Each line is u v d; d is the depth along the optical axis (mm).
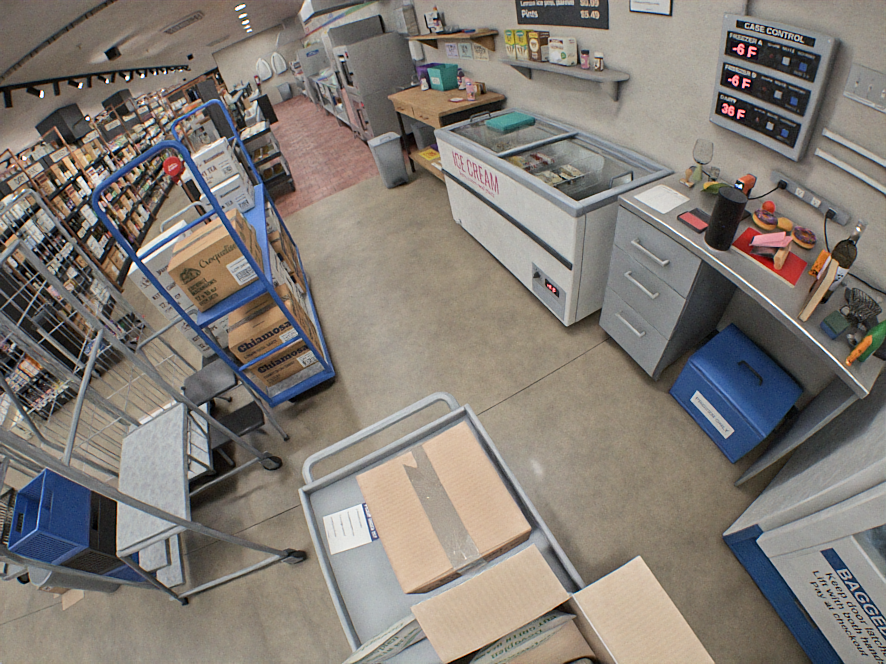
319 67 6666
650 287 1346
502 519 538
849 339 675
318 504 748
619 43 1300
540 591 364
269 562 1320
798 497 762
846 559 518
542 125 2102
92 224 3418
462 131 2213
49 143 3038
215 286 1331
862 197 700
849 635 494
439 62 2935
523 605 359
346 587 623
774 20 648
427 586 510
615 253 1458
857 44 466
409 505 579
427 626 347
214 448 1660
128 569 1260
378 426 817
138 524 886
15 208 2019
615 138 1724
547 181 1827
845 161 703
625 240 1356
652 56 1197
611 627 322
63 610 1236
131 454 1080
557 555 592
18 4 526
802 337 750
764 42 689
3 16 516
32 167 2558
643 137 1544
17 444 418
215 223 1335
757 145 1007
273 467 1735
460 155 2056
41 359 1299
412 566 512
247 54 8773
